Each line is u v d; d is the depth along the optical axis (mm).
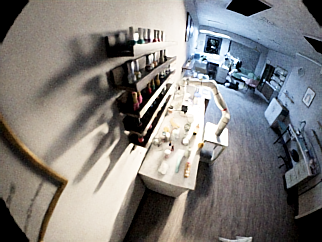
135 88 311
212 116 2570
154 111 560
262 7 494
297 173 782
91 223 261
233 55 4777
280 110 1928
